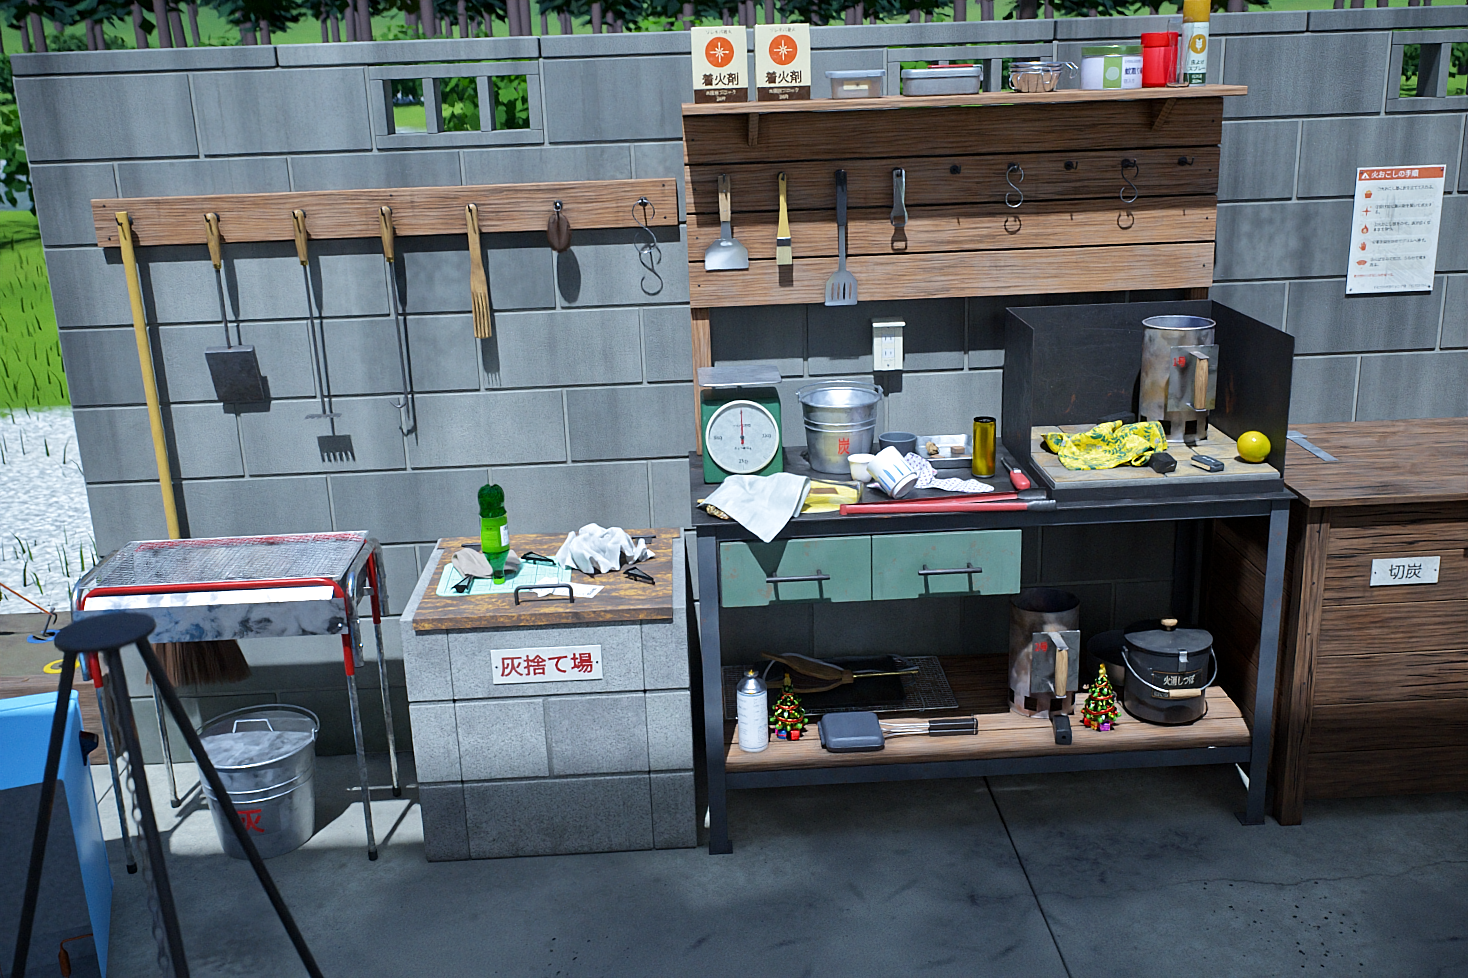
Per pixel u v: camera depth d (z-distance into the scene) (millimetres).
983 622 3700
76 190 3274
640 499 3557
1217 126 3280
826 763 3166
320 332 3397
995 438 3189
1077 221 3329
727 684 3559
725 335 3446
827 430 3240
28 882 1431
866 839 3245
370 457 3492
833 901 3013
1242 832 3221
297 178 3290
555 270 3385
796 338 3456
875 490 3146
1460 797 3336
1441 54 3332
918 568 3025
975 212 3311
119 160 3264
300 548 3211
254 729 3271
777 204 3284
